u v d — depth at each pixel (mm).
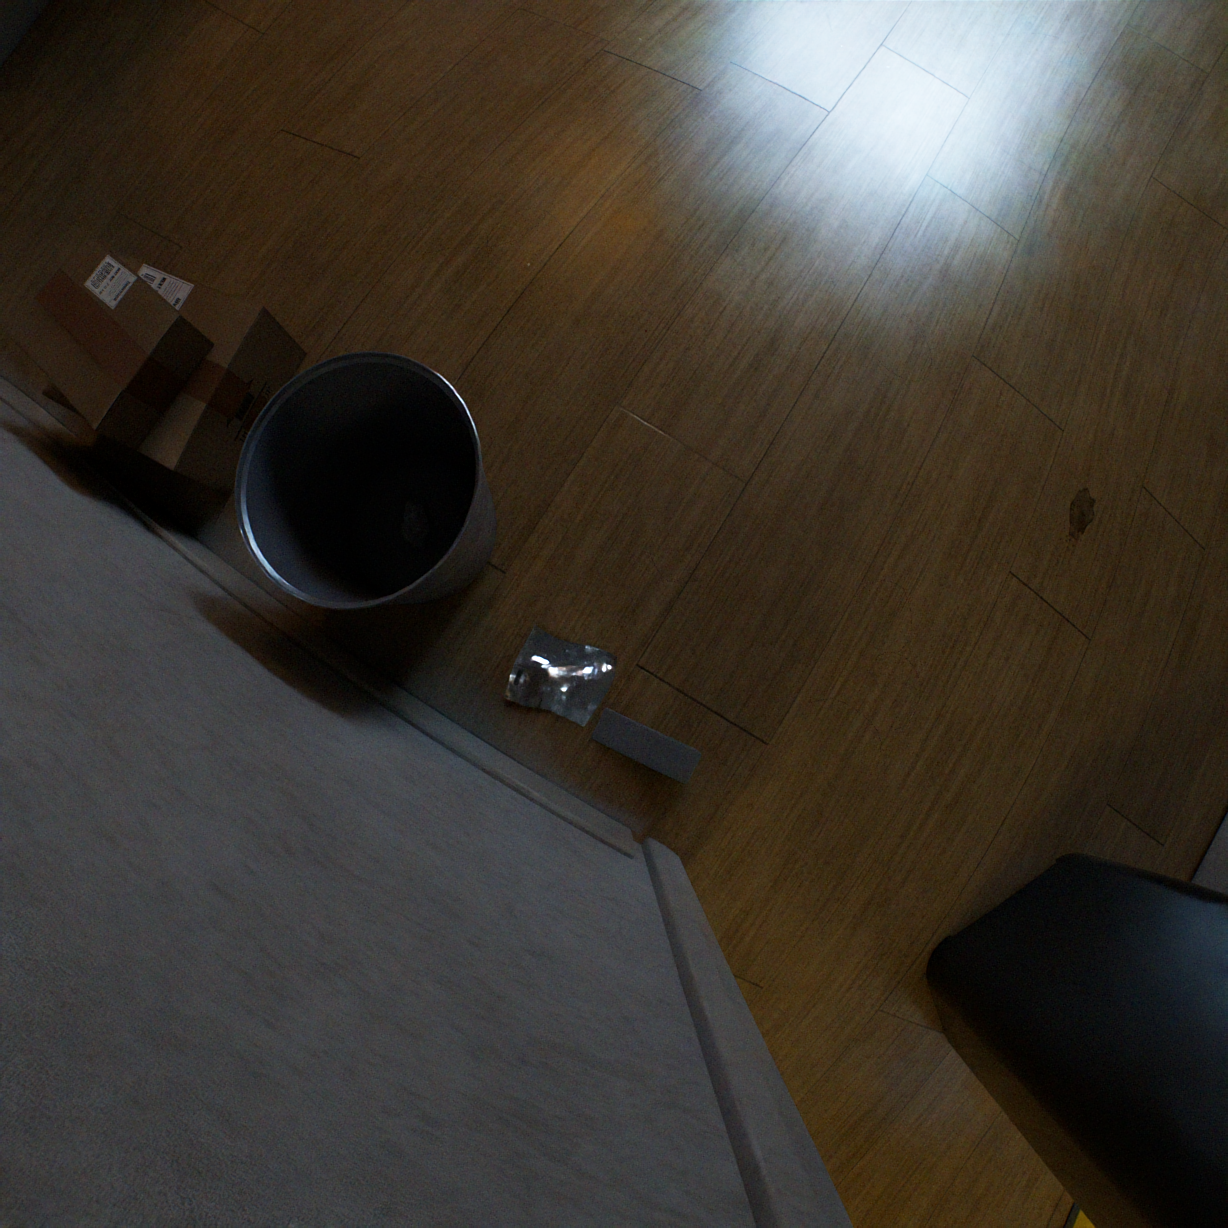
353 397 628
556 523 825
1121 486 867
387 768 536
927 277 869
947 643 838
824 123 880
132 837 221
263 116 842
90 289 575
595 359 839
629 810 809
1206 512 876
